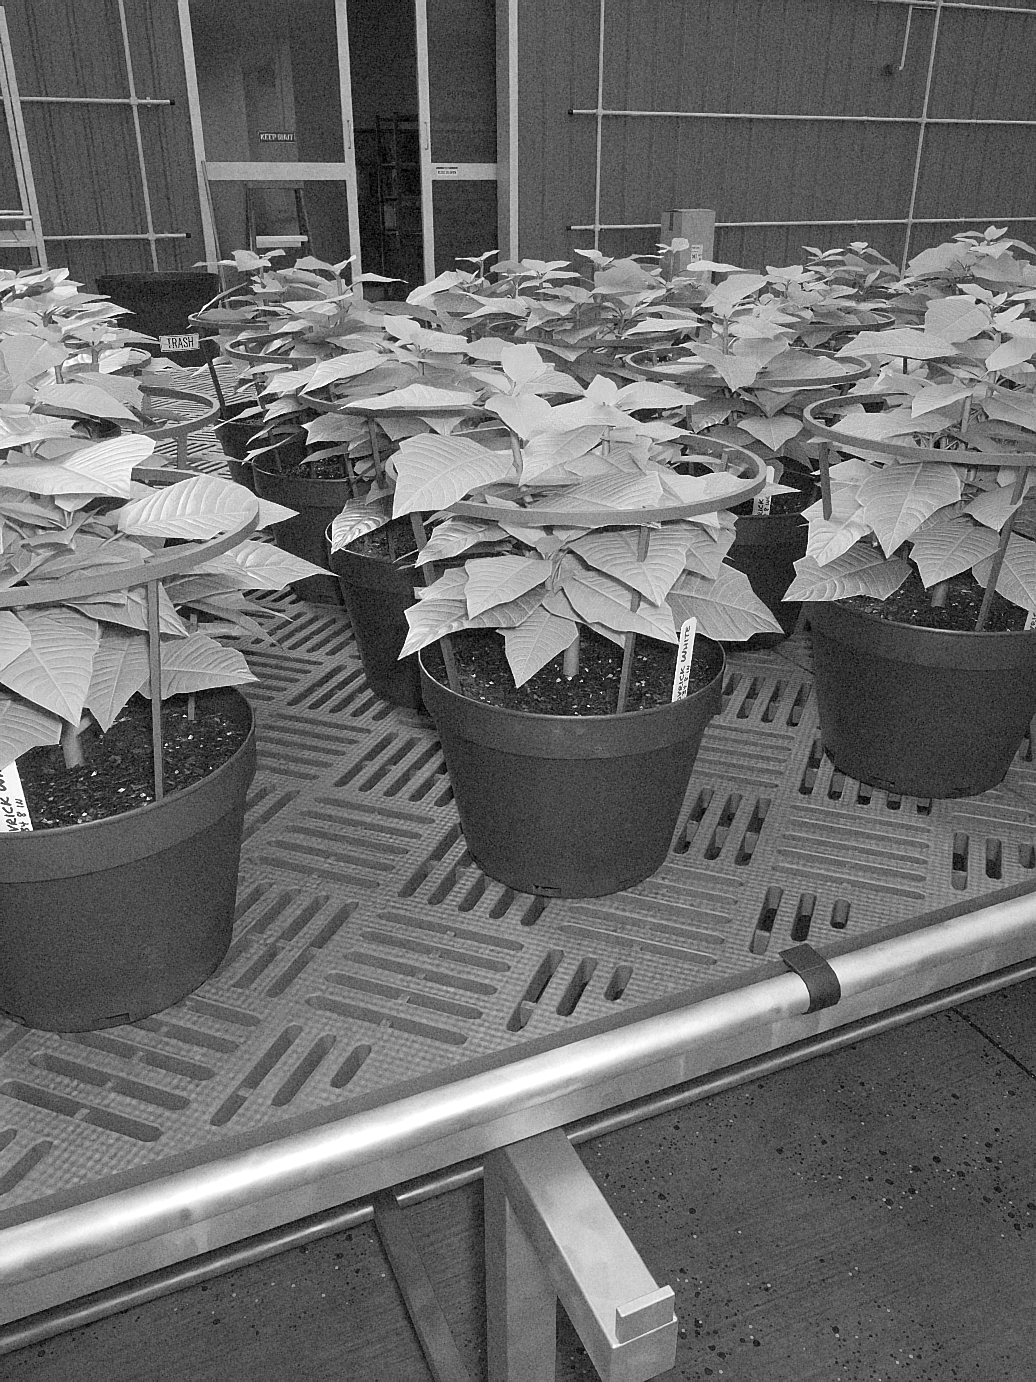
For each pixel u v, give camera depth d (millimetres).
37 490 490
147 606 545
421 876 761
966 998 1430
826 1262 1328
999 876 756
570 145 8192
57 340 778
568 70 7984
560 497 632
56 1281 504
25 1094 578
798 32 8592
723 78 8486
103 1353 1227
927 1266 1323
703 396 1017
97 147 6972
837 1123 1525
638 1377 544
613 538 627
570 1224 588
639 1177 1443
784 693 1012
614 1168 1456
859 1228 1371
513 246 8284
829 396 1023
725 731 941
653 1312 527
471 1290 1296
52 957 570
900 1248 1345
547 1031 608
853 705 829
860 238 9543
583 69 8023
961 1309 1272
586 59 8007
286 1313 1270
